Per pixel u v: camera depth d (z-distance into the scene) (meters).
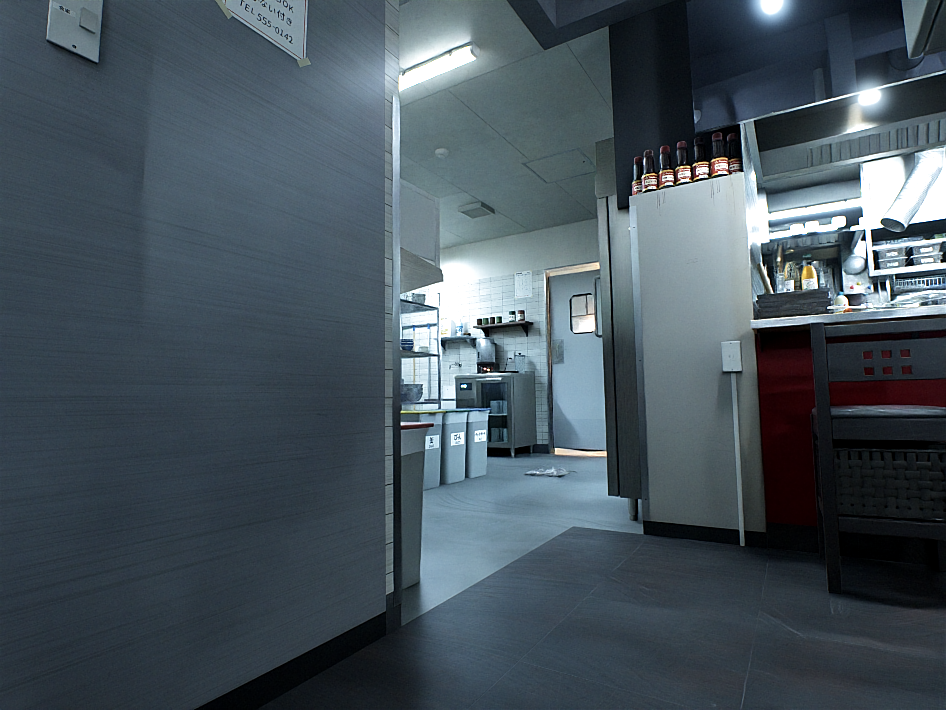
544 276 5.707
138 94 0.879
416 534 1.688
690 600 1.501
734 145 2.199
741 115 2.101
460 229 5.734
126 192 0.855
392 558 1.353
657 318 2.267
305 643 1.104
